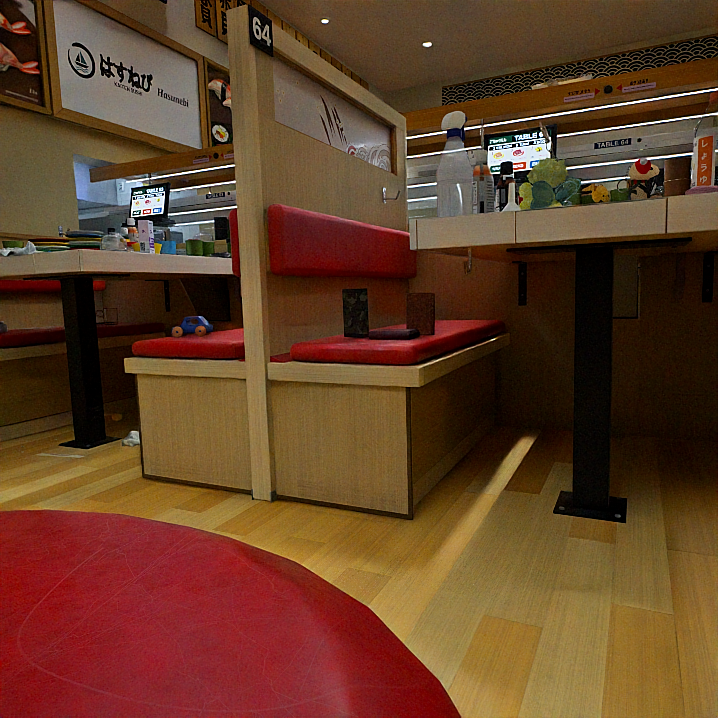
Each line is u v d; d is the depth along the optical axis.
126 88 3.244
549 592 1.013
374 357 1.336
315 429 1.432
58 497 1.583
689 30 5.138
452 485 1.580
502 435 2.097
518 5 4.584
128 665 0.132
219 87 3.956
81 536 0.205
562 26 4.980
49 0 2.789
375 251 1.915
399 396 1.319
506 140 2.035
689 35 5.160
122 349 2.735
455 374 1.712
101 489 1.638
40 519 0.222
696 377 1.928
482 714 0.728
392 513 1.362
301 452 1.459
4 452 2.077
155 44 3.428
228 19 1.376
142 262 1.931
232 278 2.735
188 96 3.688
